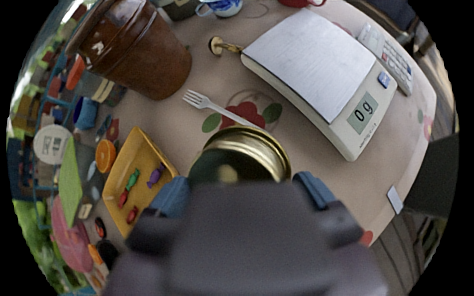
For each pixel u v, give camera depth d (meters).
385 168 0.162
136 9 0.114
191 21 0.296
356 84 0.157
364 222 0.162
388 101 0.144
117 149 0.302
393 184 0.153
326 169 0.192
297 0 0.207
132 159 0.275
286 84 0.184
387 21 0.721
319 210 0.073
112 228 0.288
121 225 0.246
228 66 0.249
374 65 0.153
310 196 0.086
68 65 3.811
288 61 0.186
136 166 0.272
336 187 0.185
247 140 0.103
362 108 0.157
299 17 0.189
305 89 0.176
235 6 0.233
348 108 0.164
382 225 0.149
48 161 0.287
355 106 0.161
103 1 0.069
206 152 0.099
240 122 0.221
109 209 0.252
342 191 0.181
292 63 0.184
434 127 0.527
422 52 0.444
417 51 0.521
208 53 0.264
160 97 0.267
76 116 0.330
